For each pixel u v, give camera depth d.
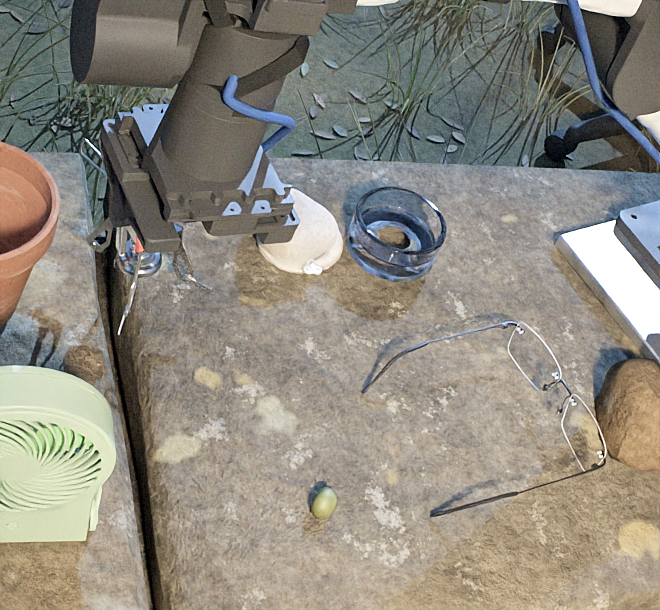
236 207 0.687
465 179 1.061
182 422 0.816
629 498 0.870
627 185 1.116
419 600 0.770
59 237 0.898
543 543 0.824
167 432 0.808
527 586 0.797
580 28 0.666
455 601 0.776
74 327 0.846
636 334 0.969
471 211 1.034
